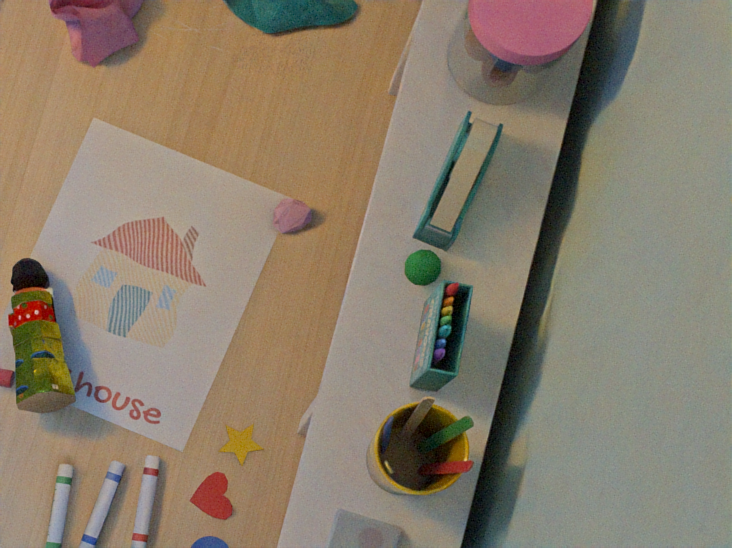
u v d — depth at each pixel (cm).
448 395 98.2
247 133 117.8
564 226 101.5
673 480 62.0
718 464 56.9
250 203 117.0
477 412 98.1
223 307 115.9
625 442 71.0
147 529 112.5
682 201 72.7
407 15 119.1
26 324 110.4
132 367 115.3
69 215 116.9
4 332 115.7
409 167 100.3
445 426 91.8
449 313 90.9
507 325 98.8
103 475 114.3
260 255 116.4
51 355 109.9
